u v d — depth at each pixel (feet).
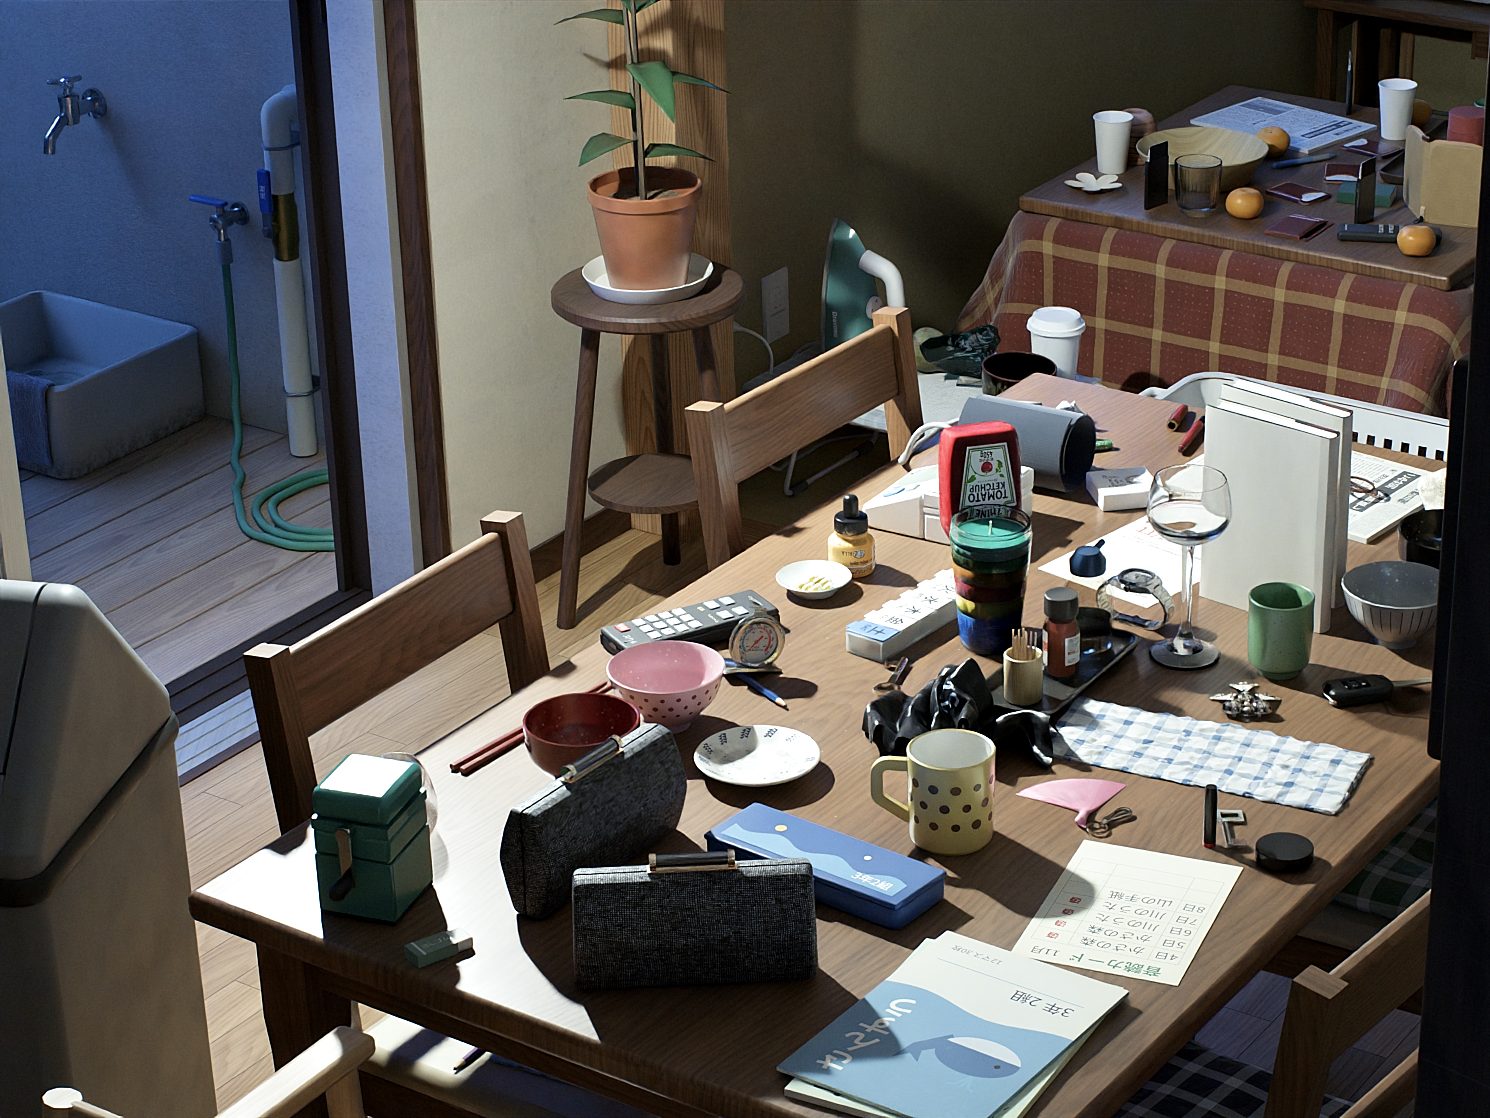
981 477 10.830
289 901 9.485
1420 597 10.925
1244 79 22.566
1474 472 1.602
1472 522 1.612
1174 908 9.325
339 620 10.297
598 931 8.872
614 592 16.782
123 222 18.996
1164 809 9.860
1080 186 18.520
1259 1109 9.724
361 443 16.100
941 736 9.733
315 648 10.173
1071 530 11.749
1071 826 9.780
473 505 16.341
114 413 18.441
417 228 15.473
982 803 9.587
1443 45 23.910
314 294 16.164
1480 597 1.625
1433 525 11.306
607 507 16.134
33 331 19.603
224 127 18.232
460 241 15.787
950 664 10.423
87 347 19.478
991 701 10.378
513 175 16.016
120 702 10.677
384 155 15.324
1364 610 10.698
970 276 19.988
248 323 18.694
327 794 9.235
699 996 8.967
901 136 18.956
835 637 10.997
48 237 19.425
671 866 8.886
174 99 18.382
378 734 15.406
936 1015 8.783
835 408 12.359
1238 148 18.758
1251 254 17.679
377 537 16.278
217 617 16.624
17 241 19.601
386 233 15.486
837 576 11.371
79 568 17.215
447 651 10.706
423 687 15.845
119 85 18.599
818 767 10.160
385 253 15.537
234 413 18.642
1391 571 10.958
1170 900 9.366
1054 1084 8.530
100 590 16.956
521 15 15.787
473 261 15.906
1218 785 9.974
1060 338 17.119
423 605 10.582
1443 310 17.045
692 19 16.275
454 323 15.891
